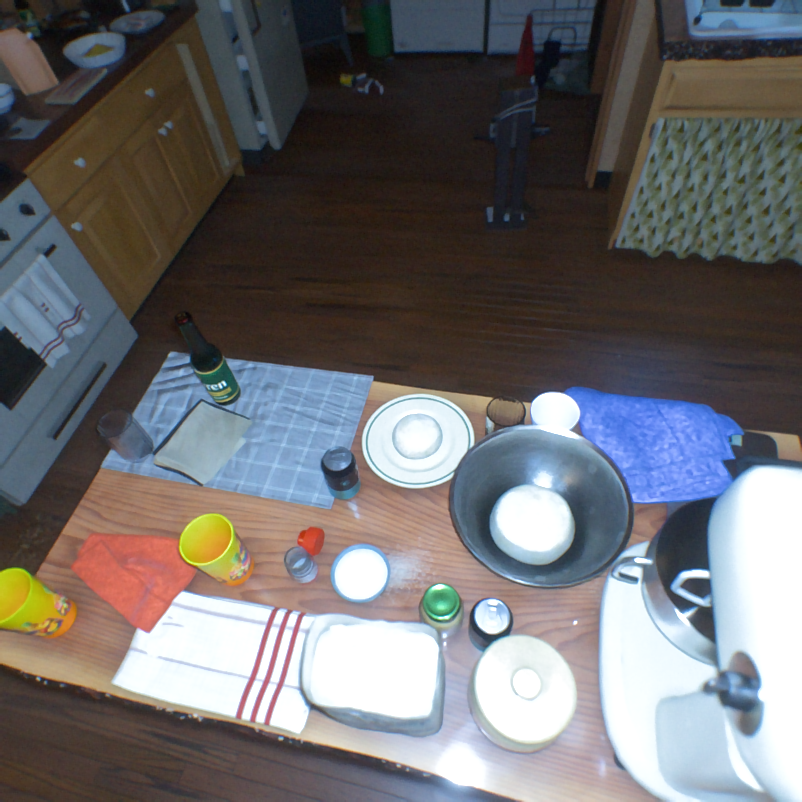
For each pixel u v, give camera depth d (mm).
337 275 2709
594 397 969
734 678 465
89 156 2130
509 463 890
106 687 791
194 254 2924
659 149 2116
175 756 1540
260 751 1528
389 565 830
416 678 578
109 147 2222
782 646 438
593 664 750
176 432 1029
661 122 2035
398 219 2936
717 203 2262
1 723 1635
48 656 825
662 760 642
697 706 576
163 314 2661
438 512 907
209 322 2595
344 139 3498
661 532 717
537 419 951
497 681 610
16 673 1717
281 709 734
